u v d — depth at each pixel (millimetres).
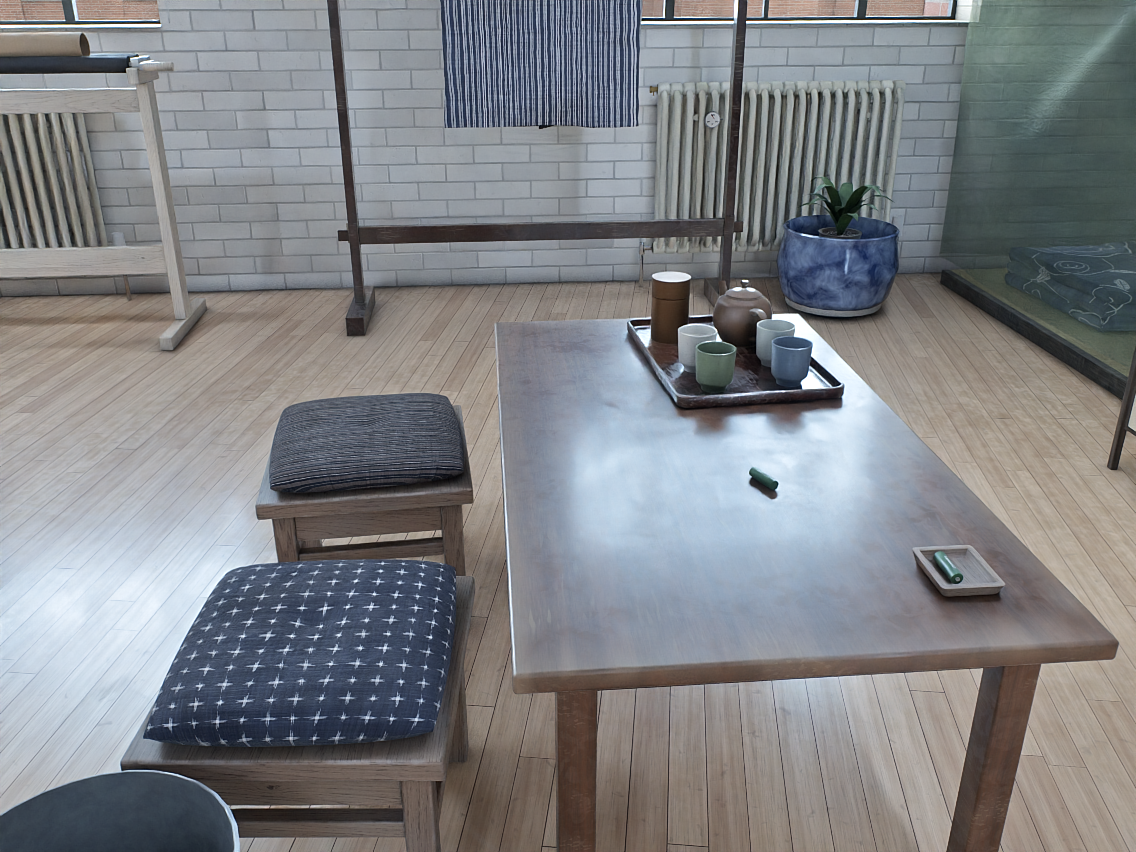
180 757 1103
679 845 1368
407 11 3512
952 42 3716
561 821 1143
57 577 1992
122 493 2321
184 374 3031
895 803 1437
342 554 1729
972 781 1196
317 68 3562
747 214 3760
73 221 3559
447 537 1741
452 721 1172
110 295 3808
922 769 1499
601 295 3792
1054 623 1075
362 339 3327
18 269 3289
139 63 2944
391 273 3883
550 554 1208
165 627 1836
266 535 2142
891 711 1619
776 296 3775
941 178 3921
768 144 3754
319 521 1697
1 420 2713
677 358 1823
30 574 2002
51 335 3373
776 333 1740
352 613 1263
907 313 3576
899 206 3952
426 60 3582
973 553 1177
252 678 1148
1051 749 1538
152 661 1743
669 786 1469
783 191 3736
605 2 3181
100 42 3467
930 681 1688
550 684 1004
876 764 1509
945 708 1625
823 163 3707
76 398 2857
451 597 1328
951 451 2519
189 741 1099
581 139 3741
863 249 3357
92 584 1968
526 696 1655
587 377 1753
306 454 1698
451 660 1260
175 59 3510
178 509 2249
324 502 1656
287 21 3492
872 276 3387
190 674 1159
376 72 3584
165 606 1898
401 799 1153
